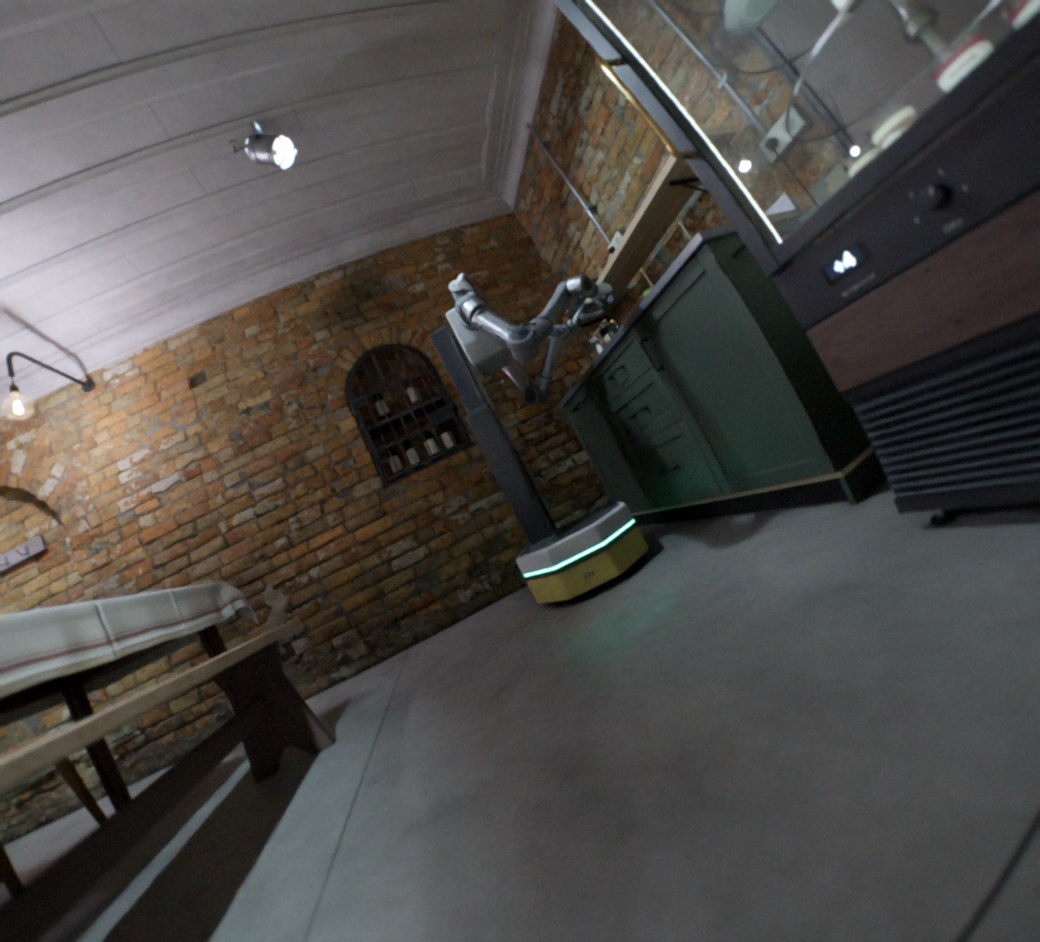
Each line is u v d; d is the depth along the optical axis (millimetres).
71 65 1004
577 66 1650
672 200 1446
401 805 694
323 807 797
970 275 445
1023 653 339
